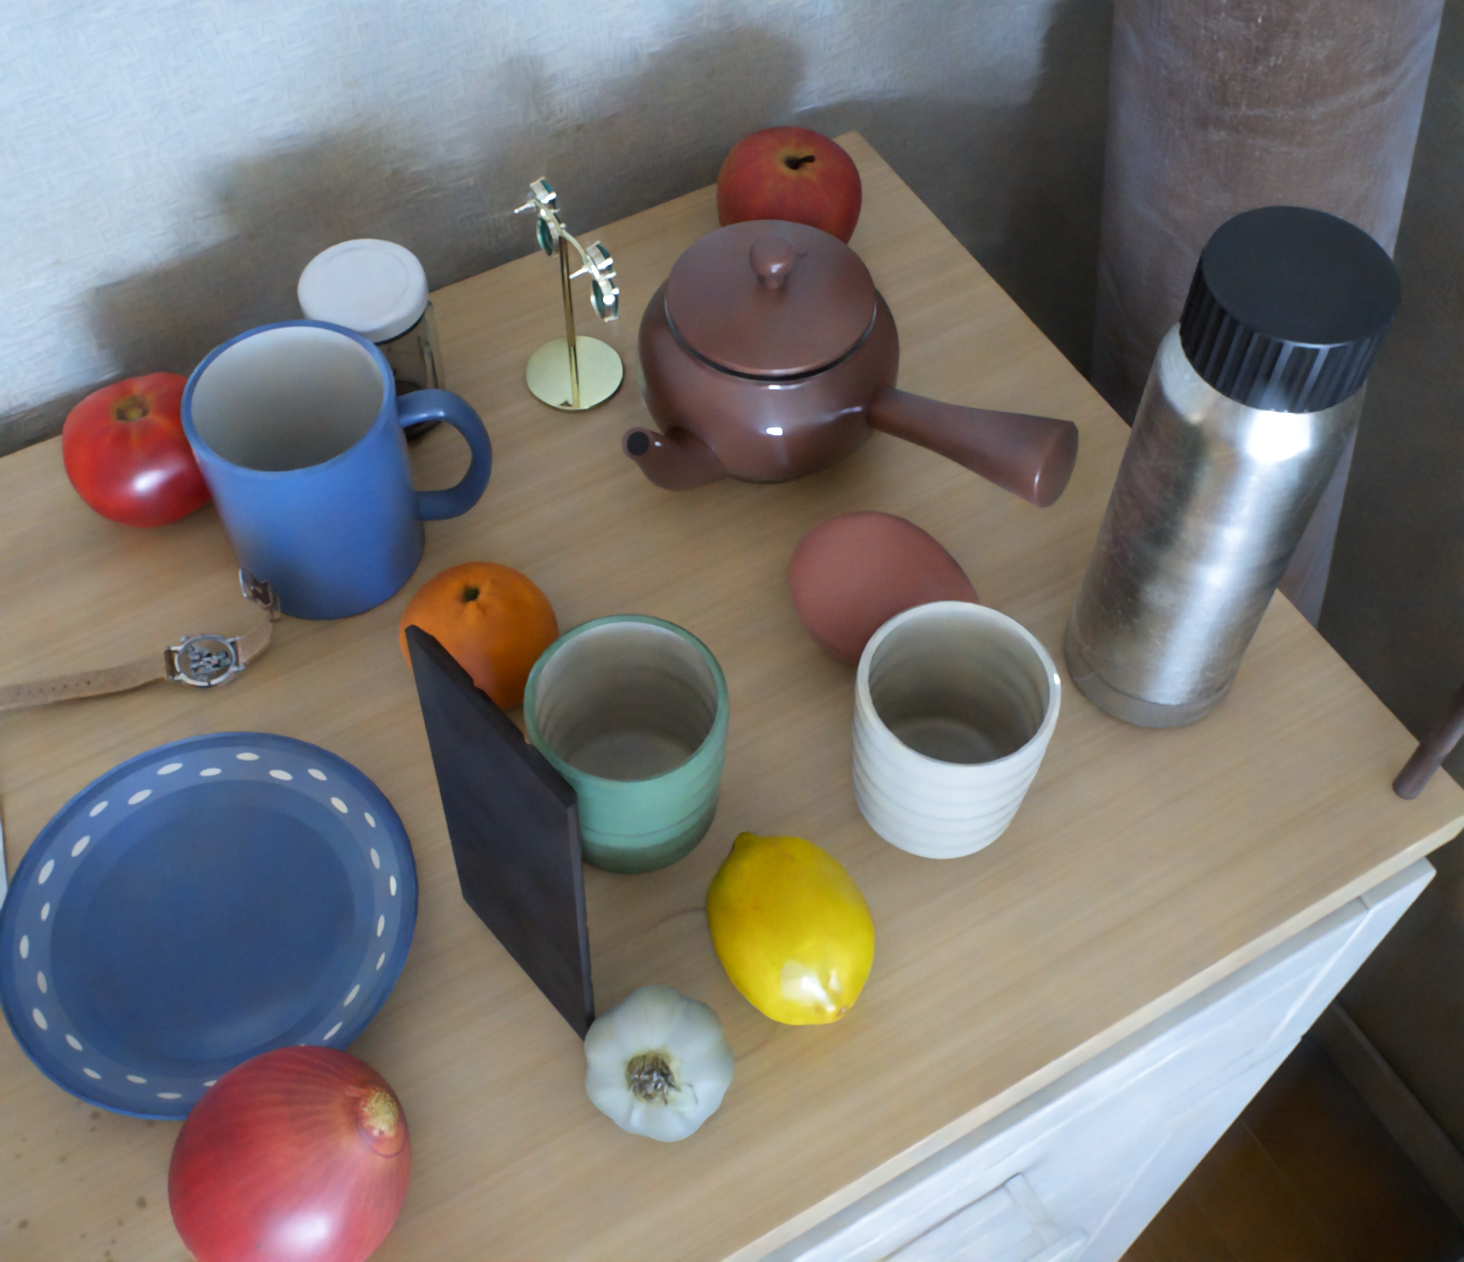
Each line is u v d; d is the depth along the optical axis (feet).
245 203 2.349
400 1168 1.646
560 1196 1.791
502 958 1.942
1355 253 1.637
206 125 2.225
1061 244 3.486
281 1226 1.570
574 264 2.580
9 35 1.995
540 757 1.457
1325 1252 4.470
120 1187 1.790
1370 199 2.476
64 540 2.270
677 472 2.143
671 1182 1.801
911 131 2.974
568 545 2.278
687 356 2.172
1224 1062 2.384
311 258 2.483
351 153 2.380
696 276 2.187
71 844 1.958
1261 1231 4.498
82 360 2.403
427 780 2.071
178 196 2.284
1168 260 2.631
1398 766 2.103
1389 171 2.475
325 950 1.922
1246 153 2.434
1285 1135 4.644
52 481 2.327
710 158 2.762
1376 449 3.593
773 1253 1.852
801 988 1.787
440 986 1.922
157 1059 1.840
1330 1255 4.466
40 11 1.993
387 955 1.879
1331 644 4.015
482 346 2.481
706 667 1.872
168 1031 1.865
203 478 2.041
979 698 2.019
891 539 2.047
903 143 2.987
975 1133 1.930
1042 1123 1.989
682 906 1.982
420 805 2.052
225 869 1.977
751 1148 1.823
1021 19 2.906
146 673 2.121
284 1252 1.578
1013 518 2.315
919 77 2.880
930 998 1.922
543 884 1.631
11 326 2.299
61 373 2.401
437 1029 1.893
